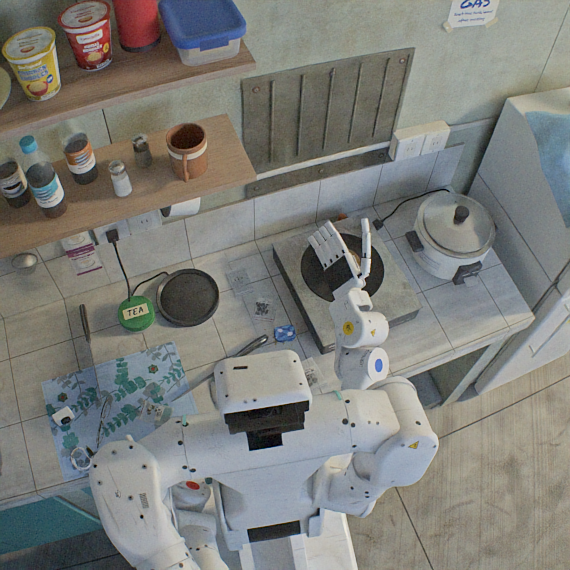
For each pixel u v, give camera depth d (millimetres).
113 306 1646
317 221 1816
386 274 1620
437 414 2328
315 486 1105
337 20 1191
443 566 2001
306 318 1582
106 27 883
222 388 784
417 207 1859
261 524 1154
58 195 1105
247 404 758
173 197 1180
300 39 1204
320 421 865
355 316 1222
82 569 1957
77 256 1438
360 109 1458
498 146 1706
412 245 1640
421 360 1583
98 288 1675
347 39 1248
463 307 1673
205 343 1596
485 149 1833
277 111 1361
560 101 1592
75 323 1614
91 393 1507
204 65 950
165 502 897
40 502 1466
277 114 1370
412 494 2154
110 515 771
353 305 1231
